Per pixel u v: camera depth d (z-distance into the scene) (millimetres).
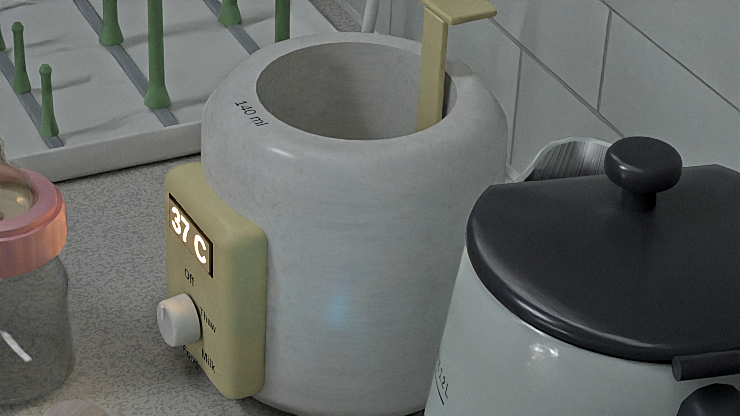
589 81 880
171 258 792
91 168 949
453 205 740
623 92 854
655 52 821
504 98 965
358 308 750
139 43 1072
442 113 797
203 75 1042
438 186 731
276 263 747
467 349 554
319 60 806
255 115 747
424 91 793
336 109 823
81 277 877
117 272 882
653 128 836
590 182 578
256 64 784
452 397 566
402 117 819
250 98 759
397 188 725
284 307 756
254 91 764
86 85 1027
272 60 788
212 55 1063
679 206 563
